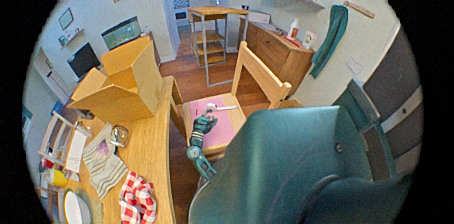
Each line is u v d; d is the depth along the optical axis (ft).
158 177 0.931
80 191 0.562
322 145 0.221
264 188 0.178
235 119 2.472
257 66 1.575
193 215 0.252
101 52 4.141
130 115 1.186
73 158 0.790
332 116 0.274
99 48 3.855
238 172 0.228
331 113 0.280
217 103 2.706
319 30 2.228
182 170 3.163
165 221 0.693
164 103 1.446
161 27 4.750
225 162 0.365
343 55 1.785
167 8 4.483
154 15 4.011
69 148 0.856
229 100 2.769
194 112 2.551
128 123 1.253
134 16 3.560
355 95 0.249
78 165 0.765
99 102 0.791
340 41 1.694
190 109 2.596
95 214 0.487
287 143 0.228
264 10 4.488
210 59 6.225
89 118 1.195
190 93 4.930
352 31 1.177
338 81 2.228
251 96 4.899
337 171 0.178
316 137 0.234
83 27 2.096
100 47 3.850
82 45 2.873
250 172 0.203
